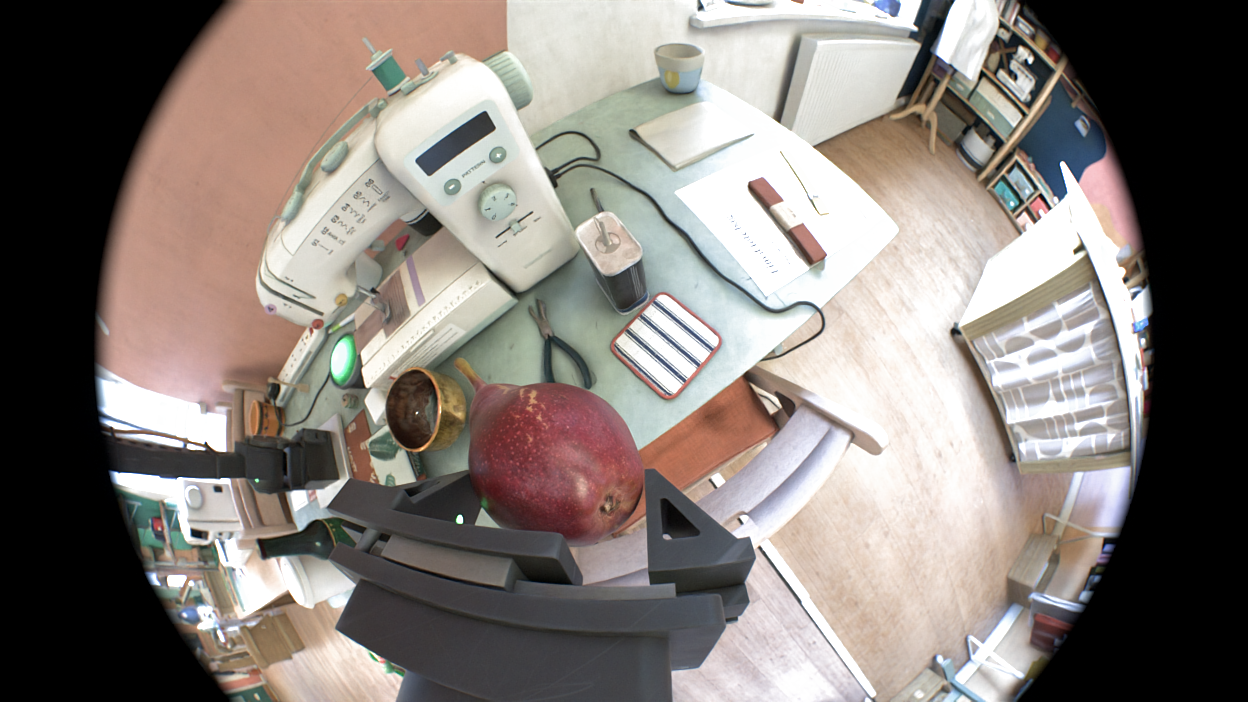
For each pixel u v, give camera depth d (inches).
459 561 2.23
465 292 12.88
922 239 42.50
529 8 12.72
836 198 15.41
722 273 15.11
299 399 17.72
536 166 9.77
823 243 14.73
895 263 42.28
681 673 30.02
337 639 34.02
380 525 2.40
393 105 6.16
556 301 15.96
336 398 16.86
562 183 18.28
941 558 26.68
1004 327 23.95
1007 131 23.12
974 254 39.40
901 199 45.41
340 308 9.71
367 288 18.15
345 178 6.26
